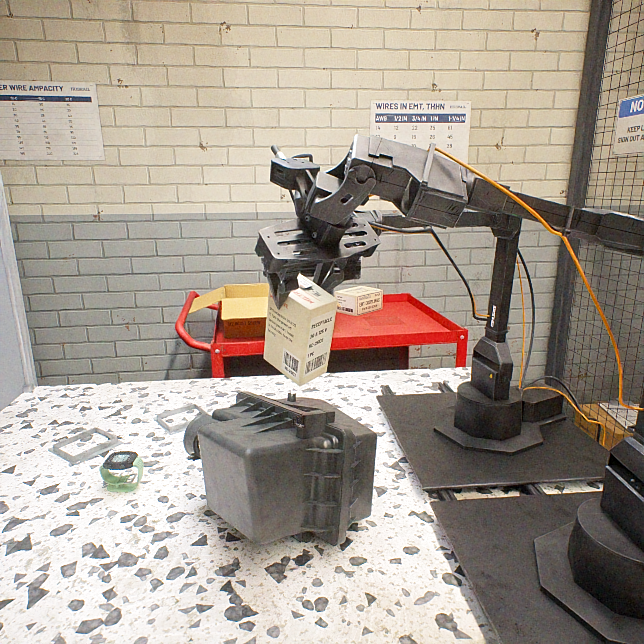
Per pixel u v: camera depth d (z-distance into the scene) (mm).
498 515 764
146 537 764
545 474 870
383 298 2229
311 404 901
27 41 1871
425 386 1317
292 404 890
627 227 477
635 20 2109
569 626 576
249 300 1694
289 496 665
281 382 1353
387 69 2042
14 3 1837
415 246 2247
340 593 656
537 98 2143
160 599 650
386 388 1263
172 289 2168
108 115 1965
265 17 1942
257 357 2294
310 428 691
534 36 2077
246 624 612
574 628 573
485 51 2069
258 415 784
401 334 1639
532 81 2122
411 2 1989
